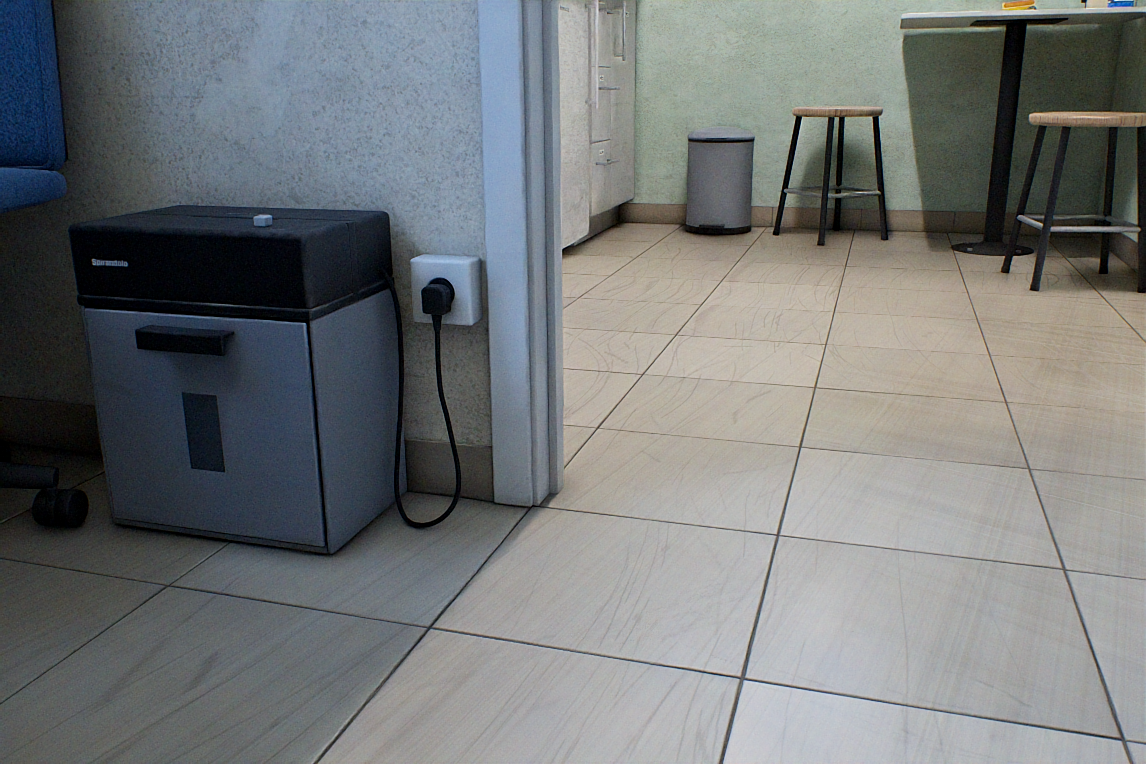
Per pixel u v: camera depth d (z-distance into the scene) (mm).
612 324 2393
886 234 3580
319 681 976
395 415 1358
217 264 1156
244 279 1151
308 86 1309
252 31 1311
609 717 916
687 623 1073
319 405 1172
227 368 1192
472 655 1018
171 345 1175
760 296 2686
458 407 1371
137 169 1423
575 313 2512
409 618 1089
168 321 1199
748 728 900
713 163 3678
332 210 1309
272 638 1053
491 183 1255
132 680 981
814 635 1048
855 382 1916
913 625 1065
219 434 1221
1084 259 3173
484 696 950
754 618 1082
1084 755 859
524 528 1306
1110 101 3471
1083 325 2336
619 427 1683
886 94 3679
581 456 1554
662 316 2469
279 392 1179
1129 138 3174
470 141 1262
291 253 1122
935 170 3699
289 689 964
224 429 1218
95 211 1465
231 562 1222
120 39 1374
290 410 1181
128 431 1264
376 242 1270
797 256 3282
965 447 1574
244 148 1362
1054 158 3571
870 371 1987
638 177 4039
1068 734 886
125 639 1054
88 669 1001
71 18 1388
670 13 3830
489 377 1345
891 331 2299
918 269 3047
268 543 1250
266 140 1349
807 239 3628
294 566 1210
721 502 1379
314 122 1320
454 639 1048
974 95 3593
